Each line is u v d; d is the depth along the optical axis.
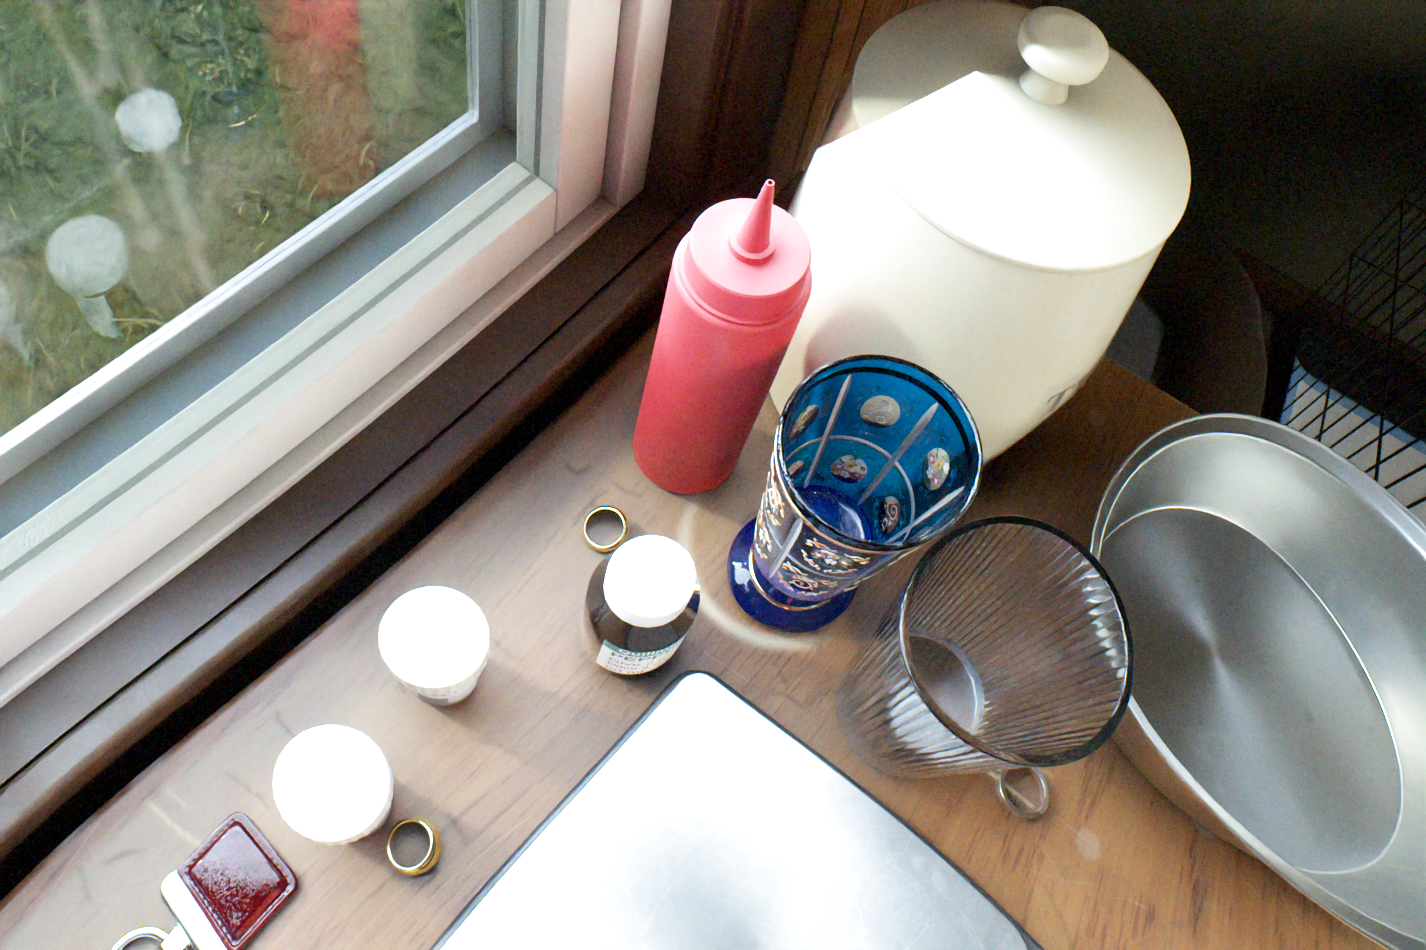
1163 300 1.336
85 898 0.286
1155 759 0.293
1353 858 0.293
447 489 0.443
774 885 0.282
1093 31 0.332
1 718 0.312
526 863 0.289
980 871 0.294
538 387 0.453
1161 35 1.386
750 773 0.314
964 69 0.360
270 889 0.288
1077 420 0.449
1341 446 1.174
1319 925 0.282
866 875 0.283
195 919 0.279
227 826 0.305
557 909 0.277
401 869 0.294
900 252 0.341
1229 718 0.325
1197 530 0.389
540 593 0.394
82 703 0.320
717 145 0.513
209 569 0.373
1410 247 1.180
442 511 0.454
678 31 0.468
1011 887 0.290
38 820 0.294
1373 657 0.336
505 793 0.323
